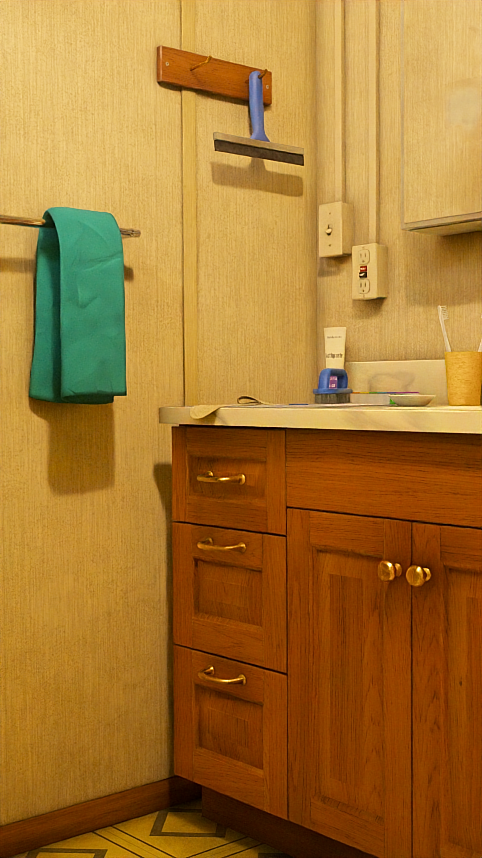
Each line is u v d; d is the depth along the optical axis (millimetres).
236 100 2410
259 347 2470
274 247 2492
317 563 1923
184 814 2291
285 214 2511
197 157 2345
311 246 2566
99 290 2053
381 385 2402
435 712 1729
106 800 2225
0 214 1973
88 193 2173
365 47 2449
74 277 2020
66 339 2010
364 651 1839
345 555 1873
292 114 2518
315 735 1935
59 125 2128
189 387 2338
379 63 2420
